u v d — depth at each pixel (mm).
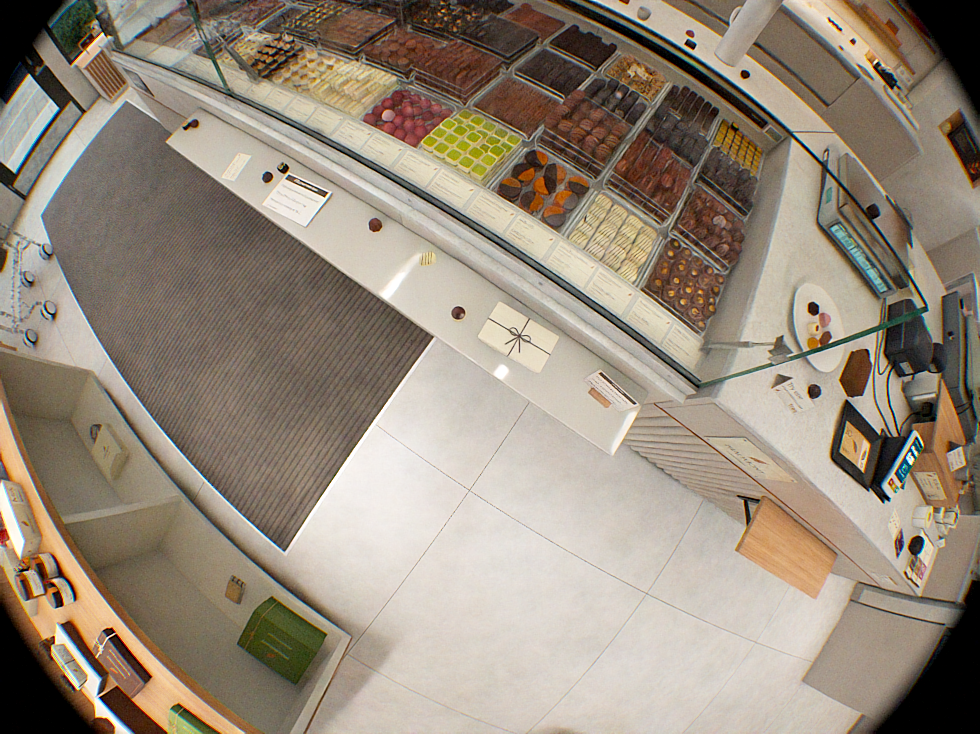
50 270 1313
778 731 1068
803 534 762
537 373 712
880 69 1009
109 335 1297
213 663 751
